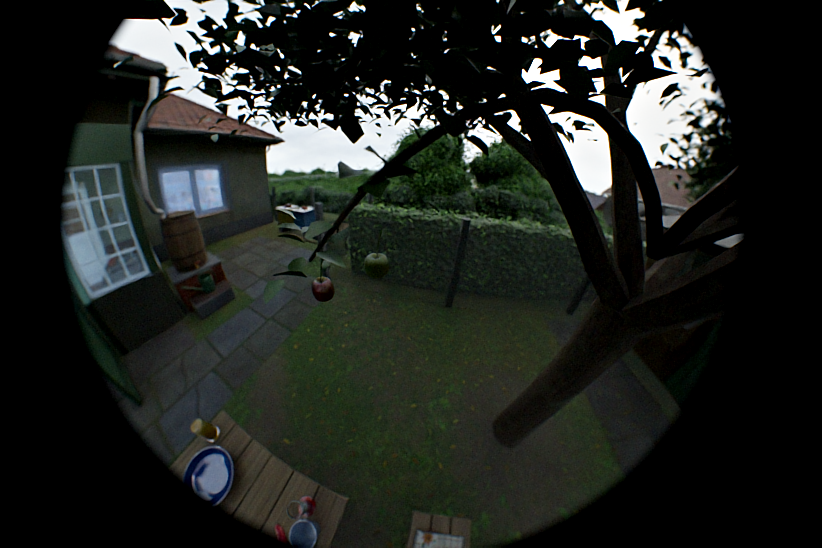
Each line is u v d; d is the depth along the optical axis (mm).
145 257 834
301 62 378
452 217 2362
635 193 360
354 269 2963
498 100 256
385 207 2728
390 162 318
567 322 1719
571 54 167
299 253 3531
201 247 1607
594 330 415
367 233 2687
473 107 268
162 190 1994
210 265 1682
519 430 585
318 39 227
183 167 2397
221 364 948
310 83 412
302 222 4325
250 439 307
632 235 360
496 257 2284
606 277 377
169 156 1952
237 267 2587
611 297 365
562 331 1595
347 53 365
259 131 4334
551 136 393
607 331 357
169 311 1023
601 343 368
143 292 759
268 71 416
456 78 206
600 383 796
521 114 428
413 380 1264
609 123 218
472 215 2457
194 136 2402
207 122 2725
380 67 365
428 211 2577
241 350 1182
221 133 2841
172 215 1229
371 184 313
